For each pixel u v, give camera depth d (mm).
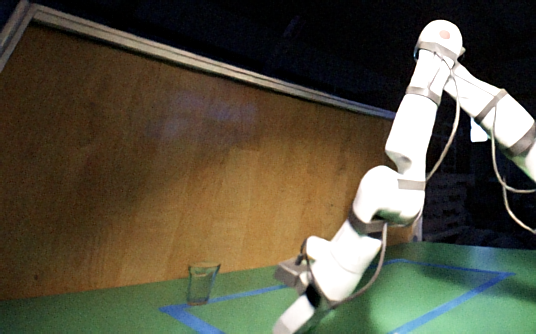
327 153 1567
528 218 6291
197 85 1158
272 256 1212
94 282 784
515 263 1330
